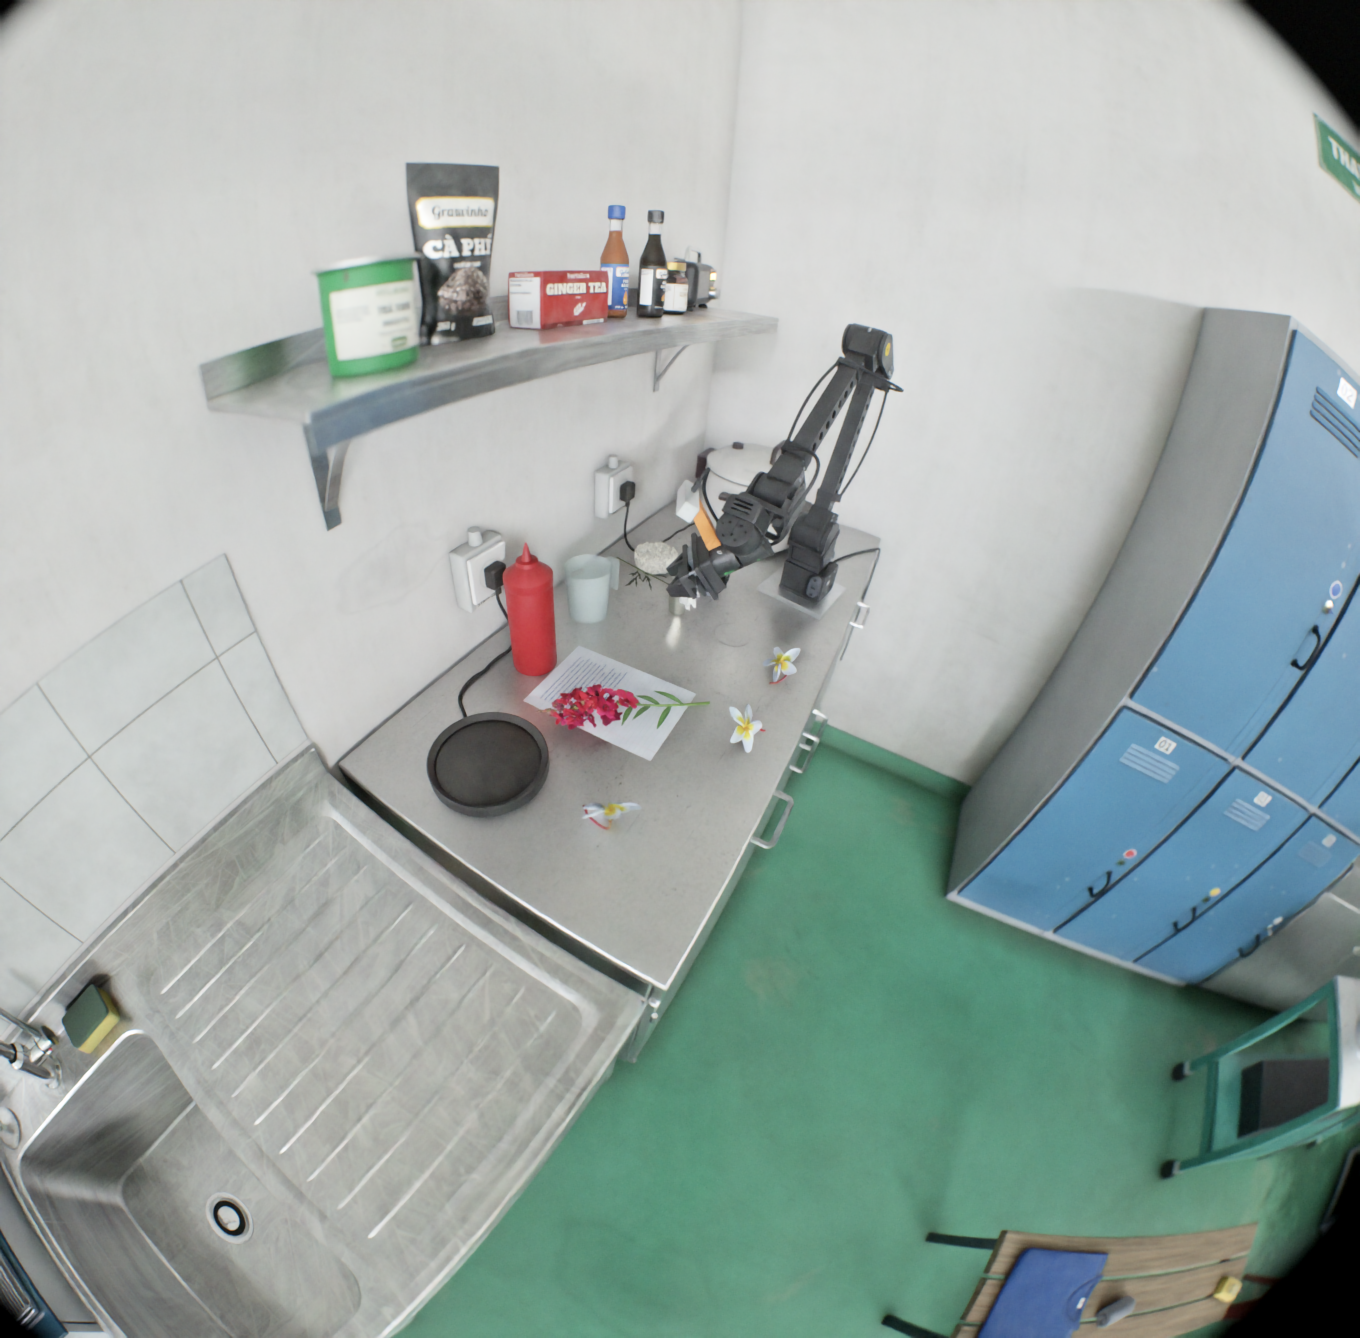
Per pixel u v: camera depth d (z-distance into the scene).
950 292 0.956
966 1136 0.876
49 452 0.268
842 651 1.711
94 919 0.404
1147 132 0.388
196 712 0.512
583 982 0.541
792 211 1.026
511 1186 0.357
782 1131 0.965
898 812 1.719
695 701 0.891
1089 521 1.051
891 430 1.244
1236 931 0.797
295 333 0.451
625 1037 0.495
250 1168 0.305
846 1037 1.149
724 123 0.892
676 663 0.962
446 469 0.749
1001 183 0.716
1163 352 0.709
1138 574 0.898
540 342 0.505
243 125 0.255
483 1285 0.624
